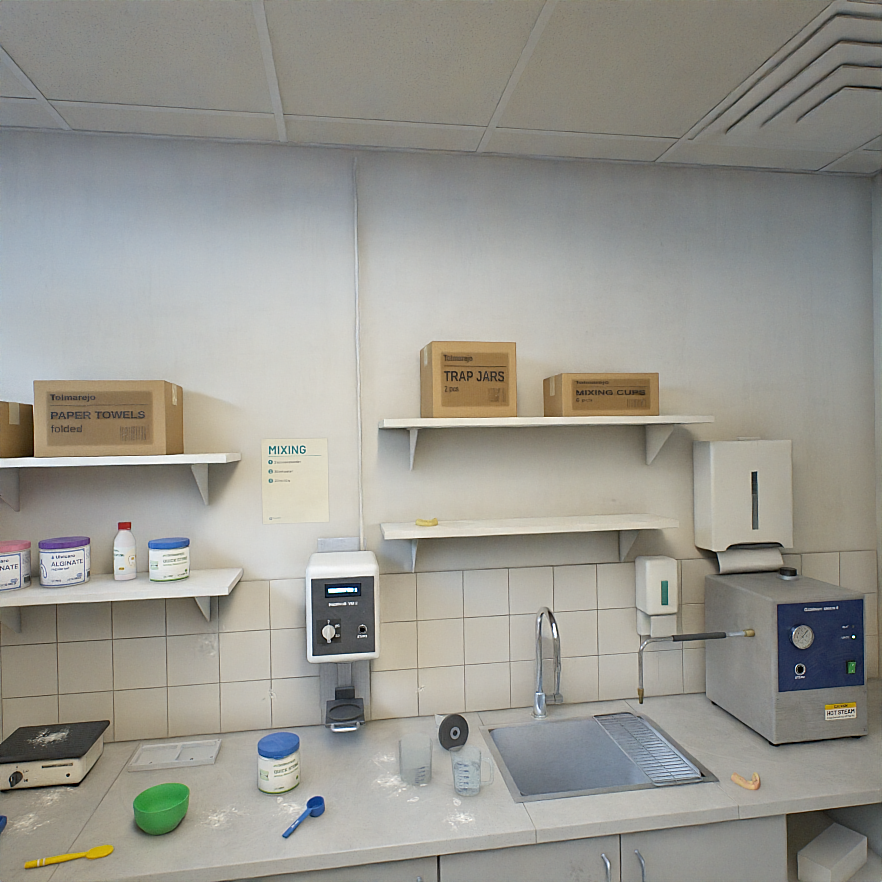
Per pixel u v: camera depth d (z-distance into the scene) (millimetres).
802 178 2185
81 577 1700
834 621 1754
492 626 2008
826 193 2200
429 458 1986
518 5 1320
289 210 1918
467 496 2005
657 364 2103
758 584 1900
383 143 1922
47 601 1575
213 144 1884
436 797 1526
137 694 1844
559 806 1480
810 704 1747
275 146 1912
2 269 1796
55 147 1817
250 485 1902
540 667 1959
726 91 1664
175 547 1702
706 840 1483
